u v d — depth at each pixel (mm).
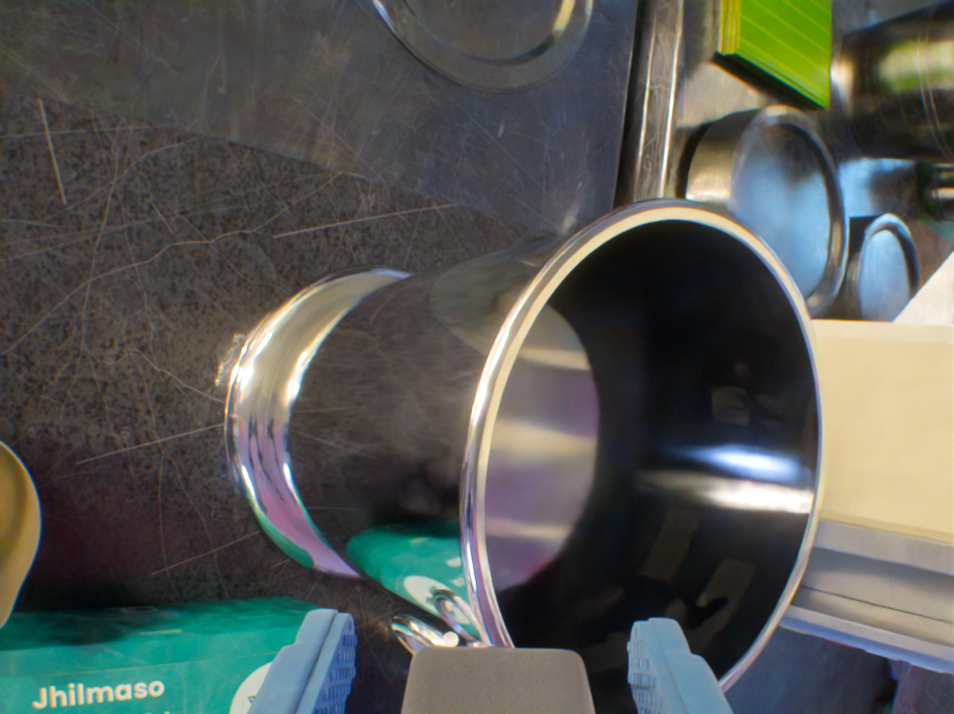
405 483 298
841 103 1132
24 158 351
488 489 526
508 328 257
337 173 465
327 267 471
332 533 379
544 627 420
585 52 766
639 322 427
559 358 482
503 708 109
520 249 321
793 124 945
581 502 483
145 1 500
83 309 384
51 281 371
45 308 371
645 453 461
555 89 749
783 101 1037
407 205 498
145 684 372
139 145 388
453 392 279
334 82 607
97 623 381
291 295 442
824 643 3044
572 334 463
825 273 1039
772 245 956
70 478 392
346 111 618
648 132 923
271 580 474
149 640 372
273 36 567
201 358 430
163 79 521
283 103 583
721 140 897
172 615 412
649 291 402
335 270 458
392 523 311
